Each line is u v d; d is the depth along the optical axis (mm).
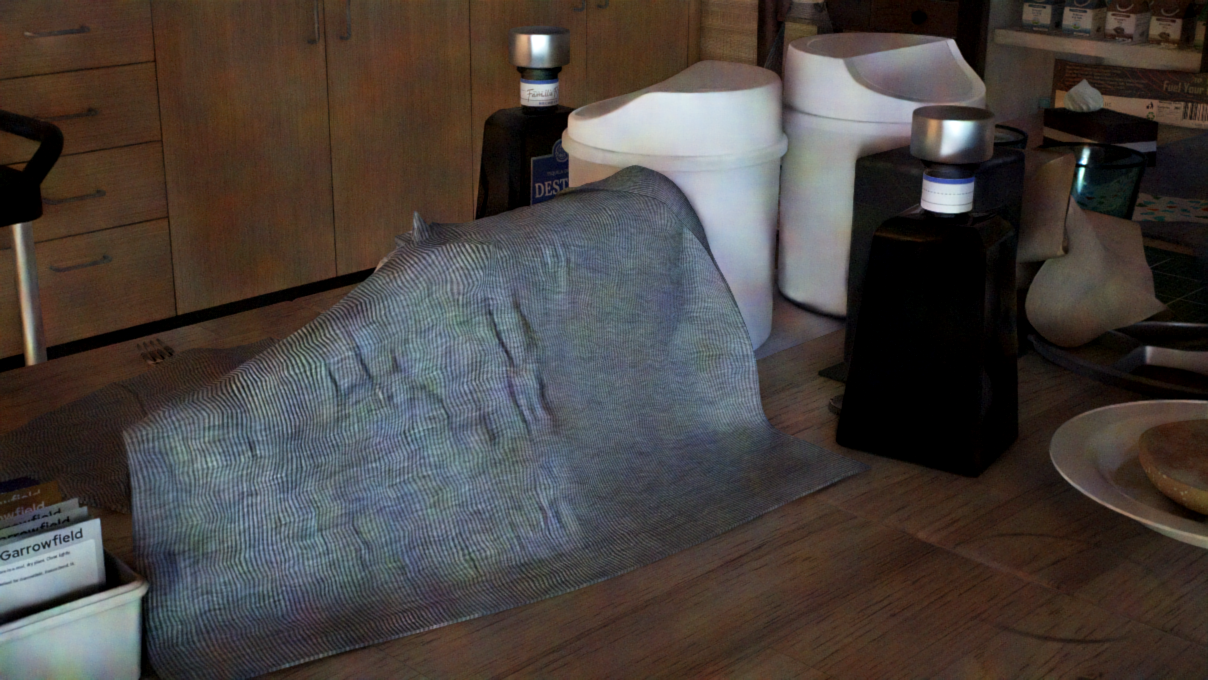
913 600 681
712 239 928
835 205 1016
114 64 3471
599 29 4504
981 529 748
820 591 688
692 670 626
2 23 3271
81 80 3425
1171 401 854
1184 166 1466
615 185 804
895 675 623
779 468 805
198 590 646
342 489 683
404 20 4005
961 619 666
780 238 1075
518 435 716
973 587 693
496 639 647
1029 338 993
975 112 780
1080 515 763
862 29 3996
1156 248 1203
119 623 593
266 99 3769
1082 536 742
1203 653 641
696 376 840
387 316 692
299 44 3799
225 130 3709
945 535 741
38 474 790
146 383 907
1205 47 3038
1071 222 948
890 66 1016
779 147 939
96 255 3549
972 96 1011
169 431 633
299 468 665
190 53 3597
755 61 4692
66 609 576
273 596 661
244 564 656
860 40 1061
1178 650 643
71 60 3398
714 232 927
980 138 766
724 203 923
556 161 1038
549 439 727
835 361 967
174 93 3592
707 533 736
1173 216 1277
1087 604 679
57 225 3464
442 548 692
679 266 832
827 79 996
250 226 3822
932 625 661
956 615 669
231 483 644
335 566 677
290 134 3841
